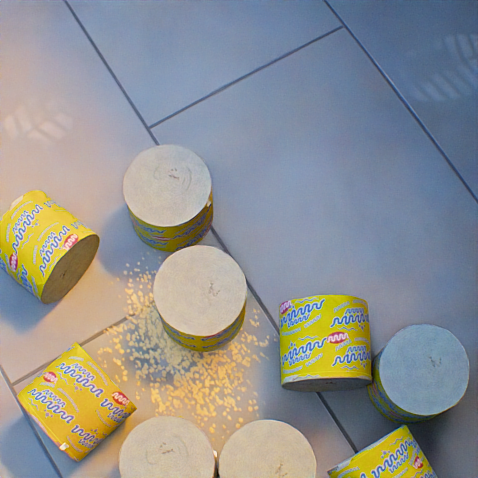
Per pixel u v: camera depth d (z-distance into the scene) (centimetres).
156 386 99.6
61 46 113.6
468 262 104.9
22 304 102.6
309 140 109.6
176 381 100.0
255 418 98.8
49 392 89.5
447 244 105.5
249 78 112.3
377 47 114.1
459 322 102.5
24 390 91.6
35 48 113.5
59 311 102.4
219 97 111.4
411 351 92.1
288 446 88.9
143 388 99.5
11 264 95.8
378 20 115.4
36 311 102.4
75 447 89.7
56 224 95.7
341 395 99.7
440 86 112.4
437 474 96.9
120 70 112.5
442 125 110.6
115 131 109.7
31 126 109.9
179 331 92.6
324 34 114.6
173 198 97.1
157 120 110.2
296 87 111.9
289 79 112.3
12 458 96.9
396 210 106.8
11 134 109.5
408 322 102.5
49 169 108.0
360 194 107.4
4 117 110.3
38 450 97.2
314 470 88.1
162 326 101.8
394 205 107.0
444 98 111.8
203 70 112.6
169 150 98.9
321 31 114.7
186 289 93.9
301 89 111.9
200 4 115.8
